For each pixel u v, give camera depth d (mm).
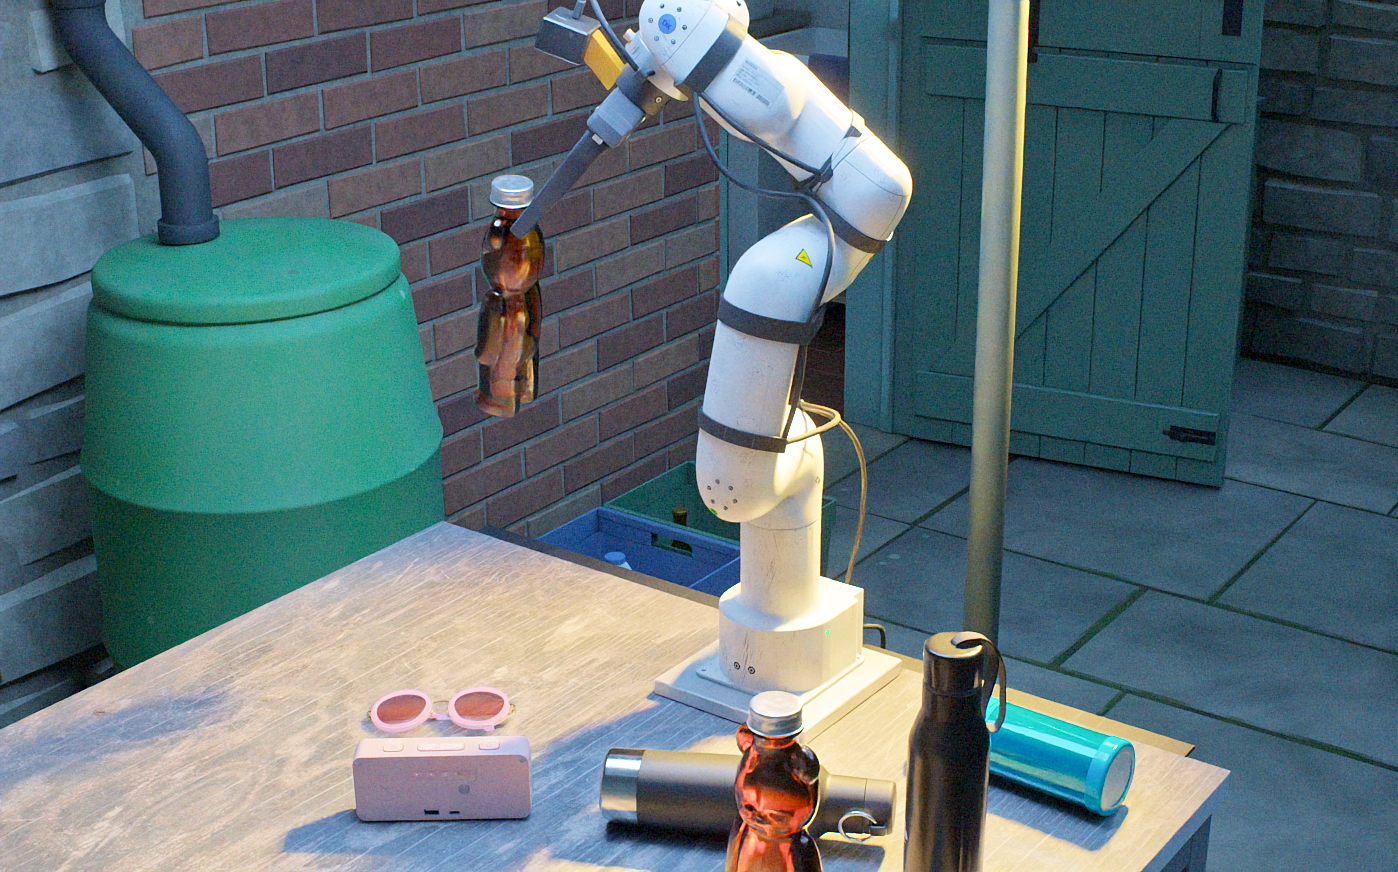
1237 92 4241
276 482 2436
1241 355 5547
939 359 4779
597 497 3888
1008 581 4142
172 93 2818
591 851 1719
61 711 1957
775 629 1920
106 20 2609
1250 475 4683
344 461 2473
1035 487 4627
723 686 1969
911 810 1548
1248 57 4204
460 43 3298
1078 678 3731
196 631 2500
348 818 1771
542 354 3651
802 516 1905
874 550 4308
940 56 4522
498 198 1868
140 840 1734
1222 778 1820
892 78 4650
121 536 2506
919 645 3869
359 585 2237
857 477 4695
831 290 1775
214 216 2597
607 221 3739
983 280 2119
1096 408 4635
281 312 2400
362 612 2171
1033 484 4644
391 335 2521
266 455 2425
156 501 2443
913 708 1957
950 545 4318
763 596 1933
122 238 2797
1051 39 4390
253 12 2911
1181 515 4462
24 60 2603
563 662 2057
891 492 4605
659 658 2064
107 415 2472
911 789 1543
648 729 1922
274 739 1906
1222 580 4131
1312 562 4212
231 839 1737
